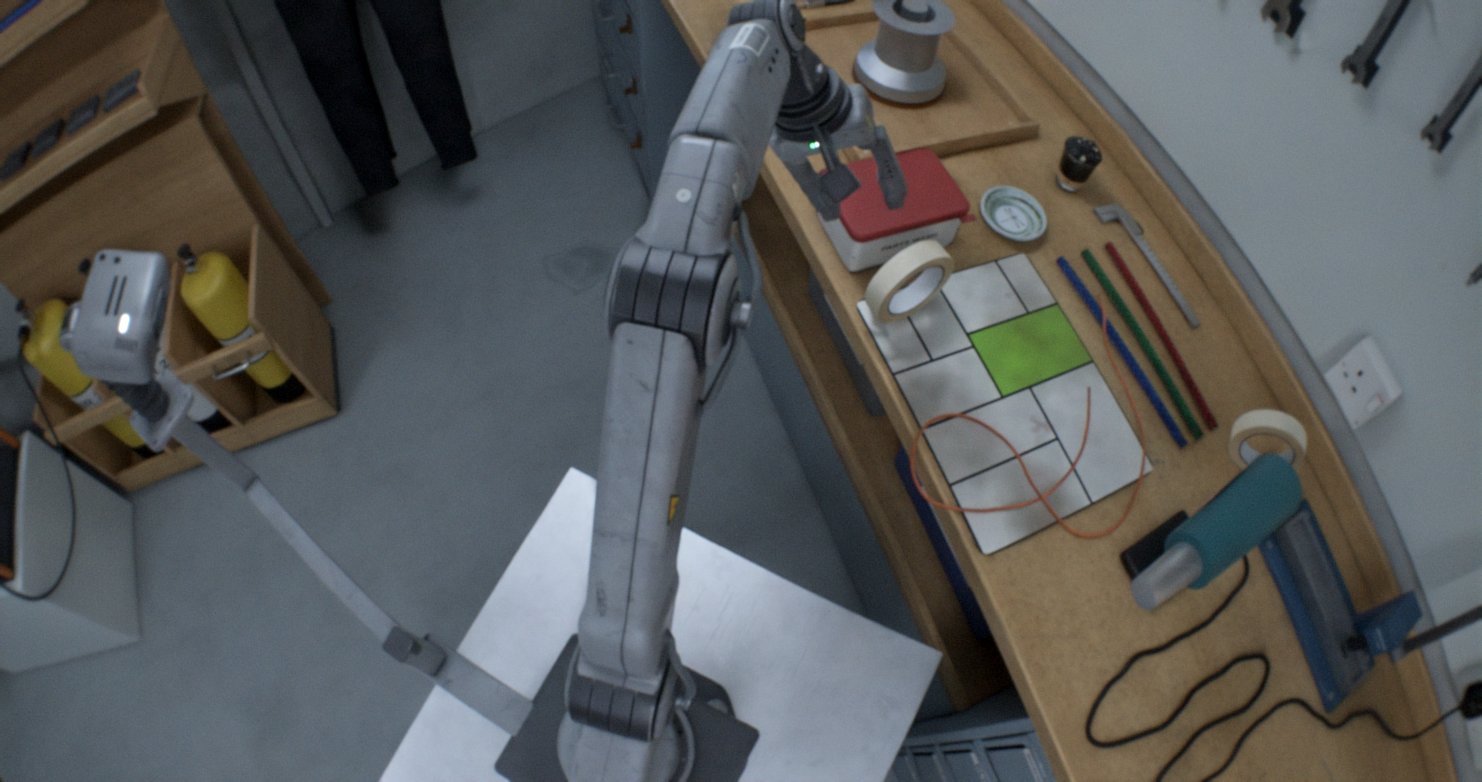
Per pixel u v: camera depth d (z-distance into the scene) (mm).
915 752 1164
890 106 1063
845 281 909
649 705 488
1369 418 661
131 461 1608
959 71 1119
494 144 2241
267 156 1756
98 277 371
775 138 602
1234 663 678
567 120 2296
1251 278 864
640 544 428
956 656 1250
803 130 575
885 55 1023
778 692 854
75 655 1337
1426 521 604
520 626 879
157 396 478
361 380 1824
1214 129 821
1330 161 648
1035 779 717
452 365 1856
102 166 1080
